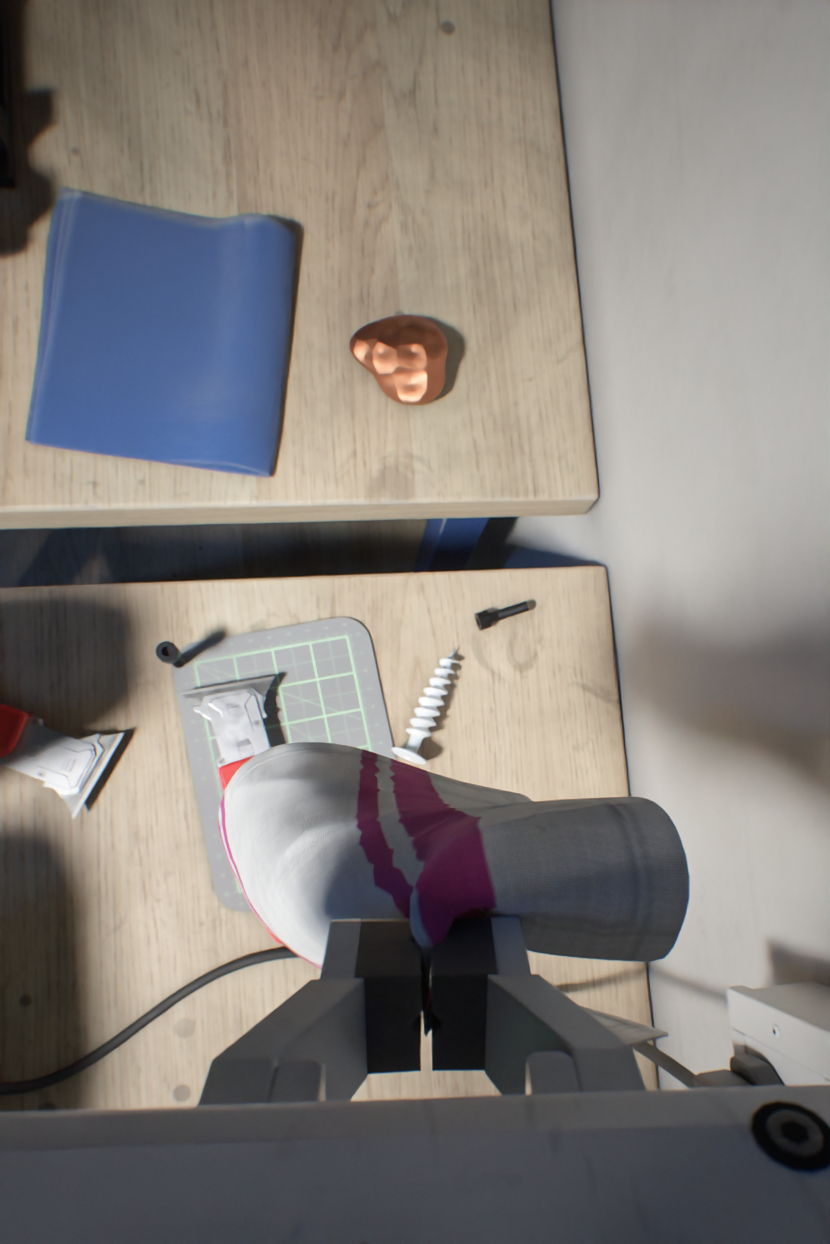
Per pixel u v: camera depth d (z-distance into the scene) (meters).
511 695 0.582
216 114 0.582
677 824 0.517
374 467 0.579
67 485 0.541
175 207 0.571
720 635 0.442
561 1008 0.111
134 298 0.554
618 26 0.517
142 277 0.557
